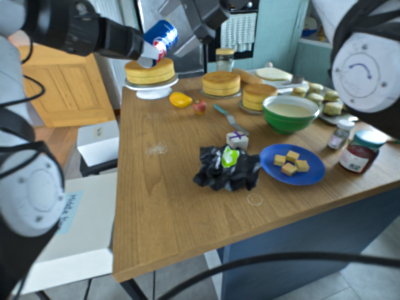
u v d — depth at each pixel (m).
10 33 0.267
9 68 0.215
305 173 0.536
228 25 2.025
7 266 0.139
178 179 0.542
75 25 0.285
